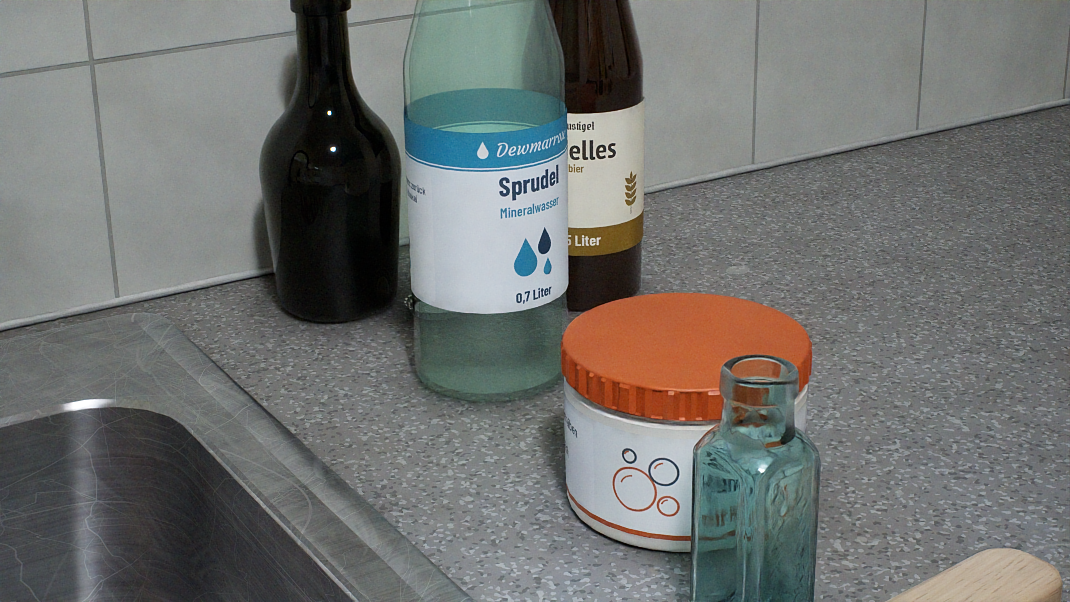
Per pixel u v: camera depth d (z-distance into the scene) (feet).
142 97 3.161
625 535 2.402
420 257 2.793
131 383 2.917
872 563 2.365
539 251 2.763
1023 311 3.177
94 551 2.926
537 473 2.618
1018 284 3.299
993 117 4.302
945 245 3.499
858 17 3.990
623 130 3.083
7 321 3.152
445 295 2.777
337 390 2.900
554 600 2.289
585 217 3.117
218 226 3.320
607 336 2.453
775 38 3.883
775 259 3.438
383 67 3.396
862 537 2.430
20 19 3.002
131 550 2.932
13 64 3.020
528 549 2.411
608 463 2.376
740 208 3.723
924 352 3.013
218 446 2.698
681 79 3.782
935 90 4.189
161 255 3.277
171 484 2.861
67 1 3.035
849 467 2.623
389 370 2.972
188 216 3.281
